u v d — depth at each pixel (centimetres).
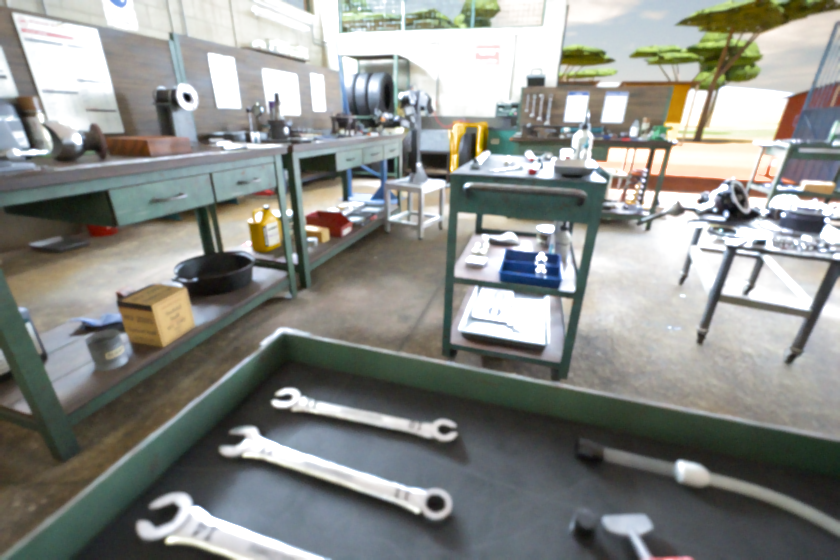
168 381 158.0
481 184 121.1
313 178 591.9
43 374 112.2
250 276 211.1
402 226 385.6
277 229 265.8
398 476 24.6
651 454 26.6
